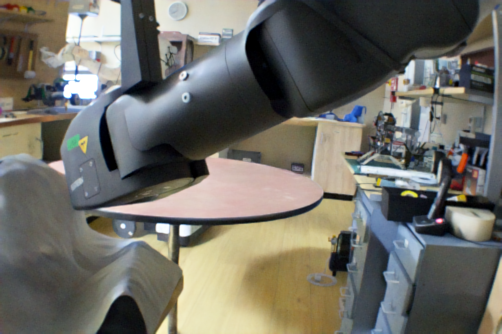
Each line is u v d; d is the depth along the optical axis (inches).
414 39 8.12
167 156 11.60
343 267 100.60
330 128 175.52
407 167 84.36
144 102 11.41
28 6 106.85
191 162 12.85
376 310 59.00
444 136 107.04
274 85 10.27
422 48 8.26
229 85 9.88
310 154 205.17
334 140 176.19
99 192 12.46
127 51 11.42
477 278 42.85
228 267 101.79
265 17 9.09
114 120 12.00
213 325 74.31
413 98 97.65
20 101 114.89
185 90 10.54
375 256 57.64
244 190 48.33
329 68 8.76
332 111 198.96
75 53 94.27
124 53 11.49
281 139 205.43
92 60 97.20
